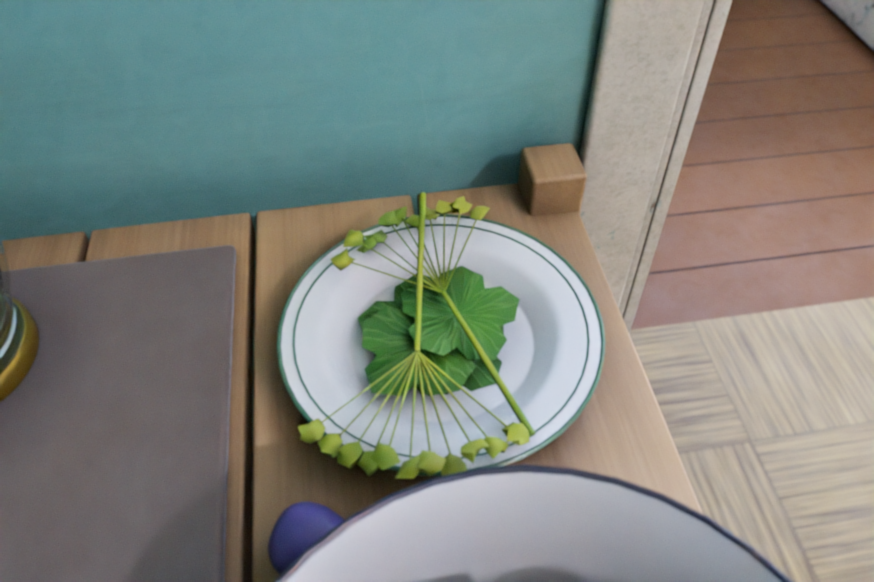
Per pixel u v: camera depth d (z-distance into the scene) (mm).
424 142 485
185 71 419
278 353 376
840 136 1342
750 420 940
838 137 1340
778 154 1306
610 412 375
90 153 450
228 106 441
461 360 377
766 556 821
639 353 1014
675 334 1035
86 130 438
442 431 332
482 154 501
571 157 466
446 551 270
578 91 473
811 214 1200
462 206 422
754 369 994
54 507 332
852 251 1143
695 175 1268
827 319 1051
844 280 1102
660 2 421
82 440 355
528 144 500
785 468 894
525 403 360
